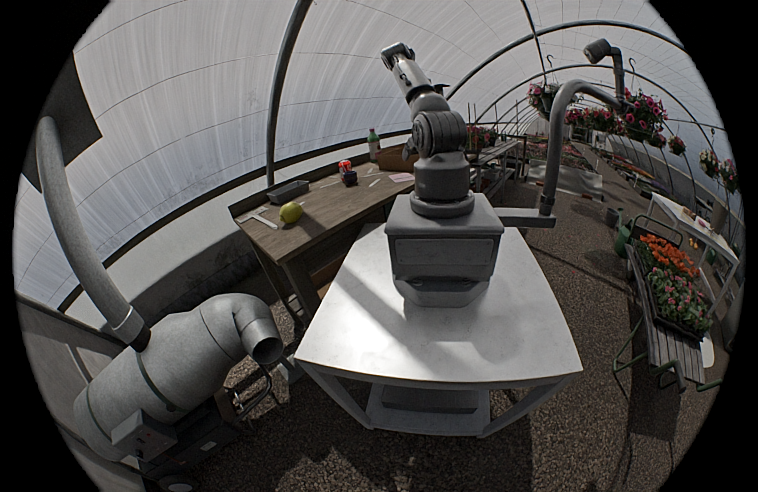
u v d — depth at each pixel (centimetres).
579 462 35.1
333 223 66.5
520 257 49.7
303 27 54.7
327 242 70.9
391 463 64.1
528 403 34.3
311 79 89.6
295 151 137.7
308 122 121.0
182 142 64.6
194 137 68.5
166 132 53.2
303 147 139.9
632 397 42.2
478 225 32.4
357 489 54.3
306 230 65.5
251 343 65.9
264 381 103.6
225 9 26.5
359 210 72.1
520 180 332.2
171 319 56.4
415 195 39.8
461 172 32.5
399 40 88.5
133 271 82.6
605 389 57.1
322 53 75.2
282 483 54.2
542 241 175.5
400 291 47.3
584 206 223.9
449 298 39.5
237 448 66.2
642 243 72.7
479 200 40.6
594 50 15.7
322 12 50.7
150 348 44.0
